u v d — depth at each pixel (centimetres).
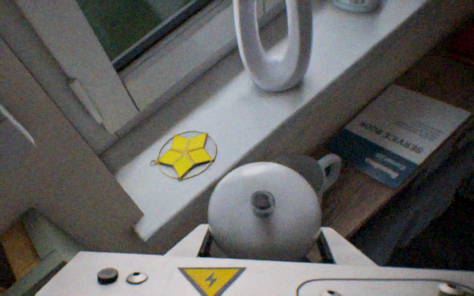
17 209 37.5
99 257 11.1
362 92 67.3
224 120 55.3
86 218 44.3
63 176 38.4
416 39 67.3
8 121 28.2
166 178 52.9
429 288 8.2
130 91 53.7
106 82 50.4
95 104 51.5
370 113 69.3
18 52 43.5
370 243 74.0
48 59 46.1
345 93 63.7
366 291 8.3
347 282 8.7
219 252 72.3
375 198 60.7
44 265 33.2
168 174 53.1
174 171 53.1
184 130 57.1
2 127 28.2
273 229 15.1
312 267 9.5
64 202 40.7
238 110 55.5
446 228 133.9
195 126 56.7
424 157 60.9
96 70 48.5
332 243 15.6
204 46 56.7
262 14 59.8
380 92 71.8
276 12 64.4
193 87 62.1
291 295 8.3
